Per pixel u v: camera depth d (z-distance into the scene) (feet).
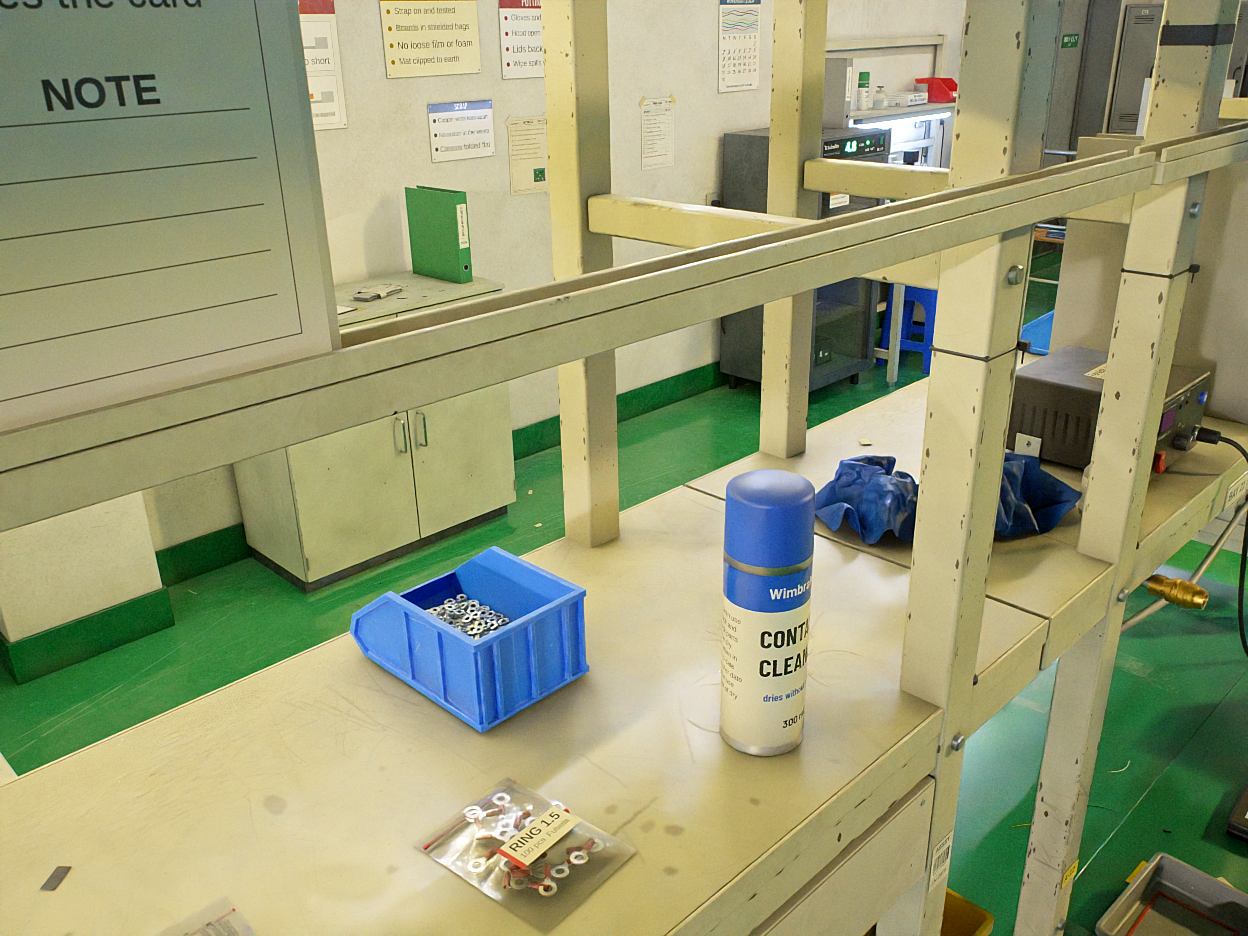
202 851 2.114
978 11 1.966
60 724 9.705
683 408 17.223
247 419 0.966
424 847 2.095
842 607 2.932
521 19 13.413
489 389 12.707
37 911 1.979
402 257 13.128
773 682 2.270
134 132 0.868
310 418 1.012
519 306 1.165
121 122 0.859
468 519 13.021
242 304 0.972
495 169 13.761
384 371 1.059
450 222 12.186
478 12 12.964
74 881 2.047
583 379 3.086
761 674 2.263
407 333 1.073
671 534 3.371
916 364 19.111
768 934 2.147
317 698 2.589
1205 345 4.165
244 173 0.941
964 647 2.467
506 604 2.791
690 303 1.355
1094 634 3.239
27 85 0.806
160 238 0.905
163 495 11.775
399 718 2.506
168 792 2.281
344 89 12.006
